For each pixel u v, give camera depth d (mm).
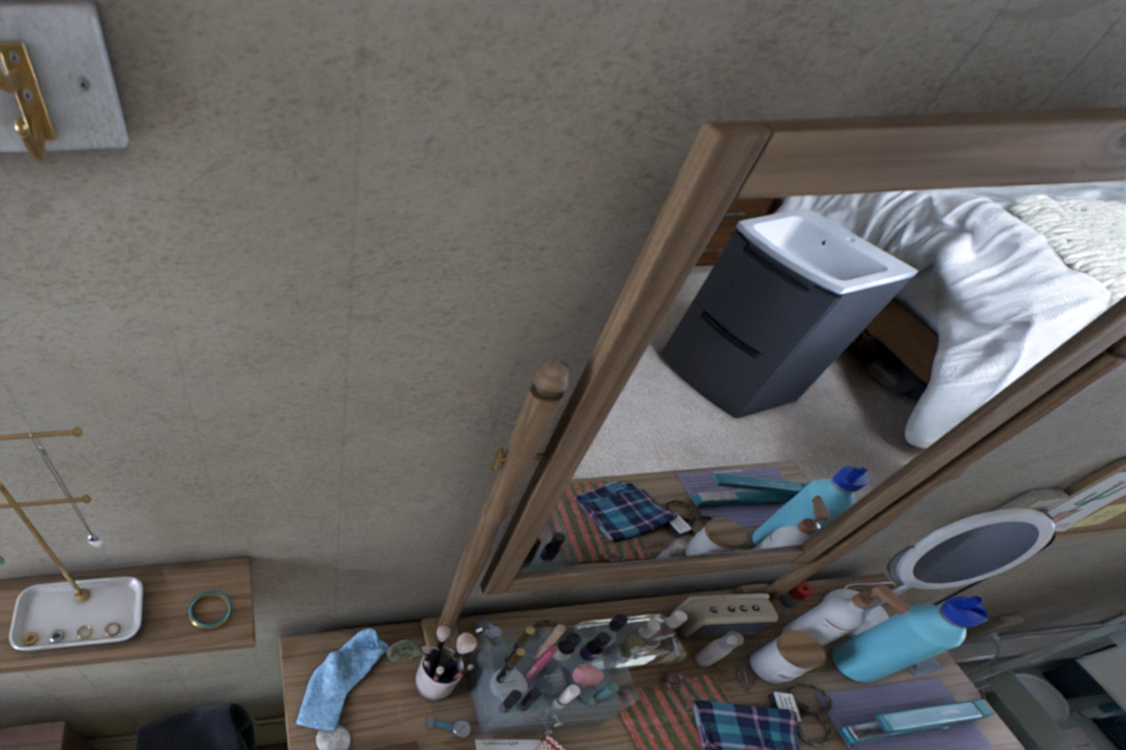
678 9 390
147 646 812
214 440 681
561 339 616
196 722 1343
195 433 668
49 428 635
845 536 955
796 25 406
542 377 569
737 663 1088
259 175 446
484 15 380
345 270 520
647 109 439
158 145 421
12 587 865
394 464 758
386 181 460
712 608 1072
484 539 802
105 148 418
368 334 581
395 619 1173
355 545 916
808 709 1036
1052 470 982
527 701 892
